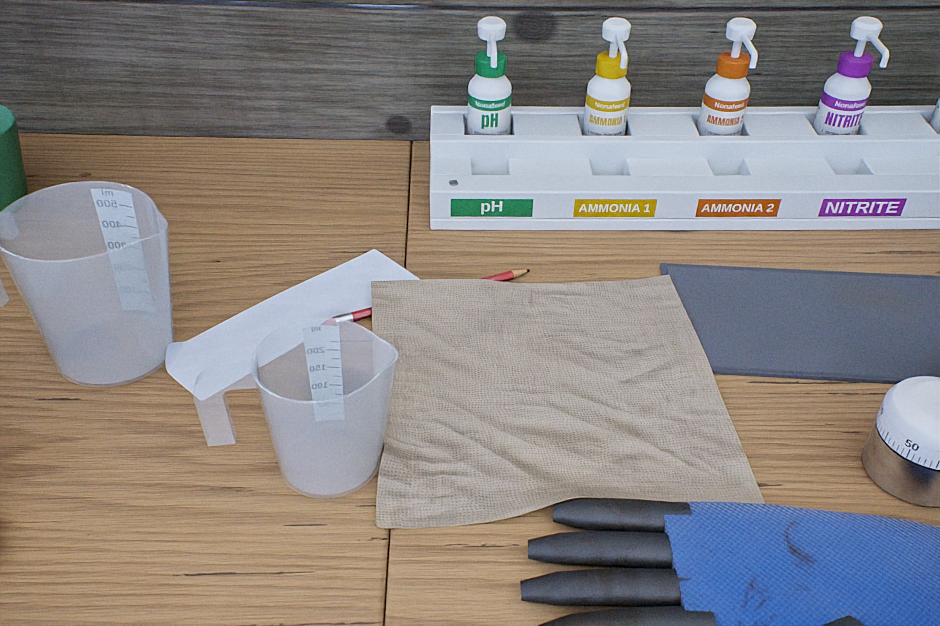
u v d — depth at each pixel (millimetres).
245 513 567
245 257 772
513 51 891
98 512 566
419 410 637
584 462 603
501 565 542
